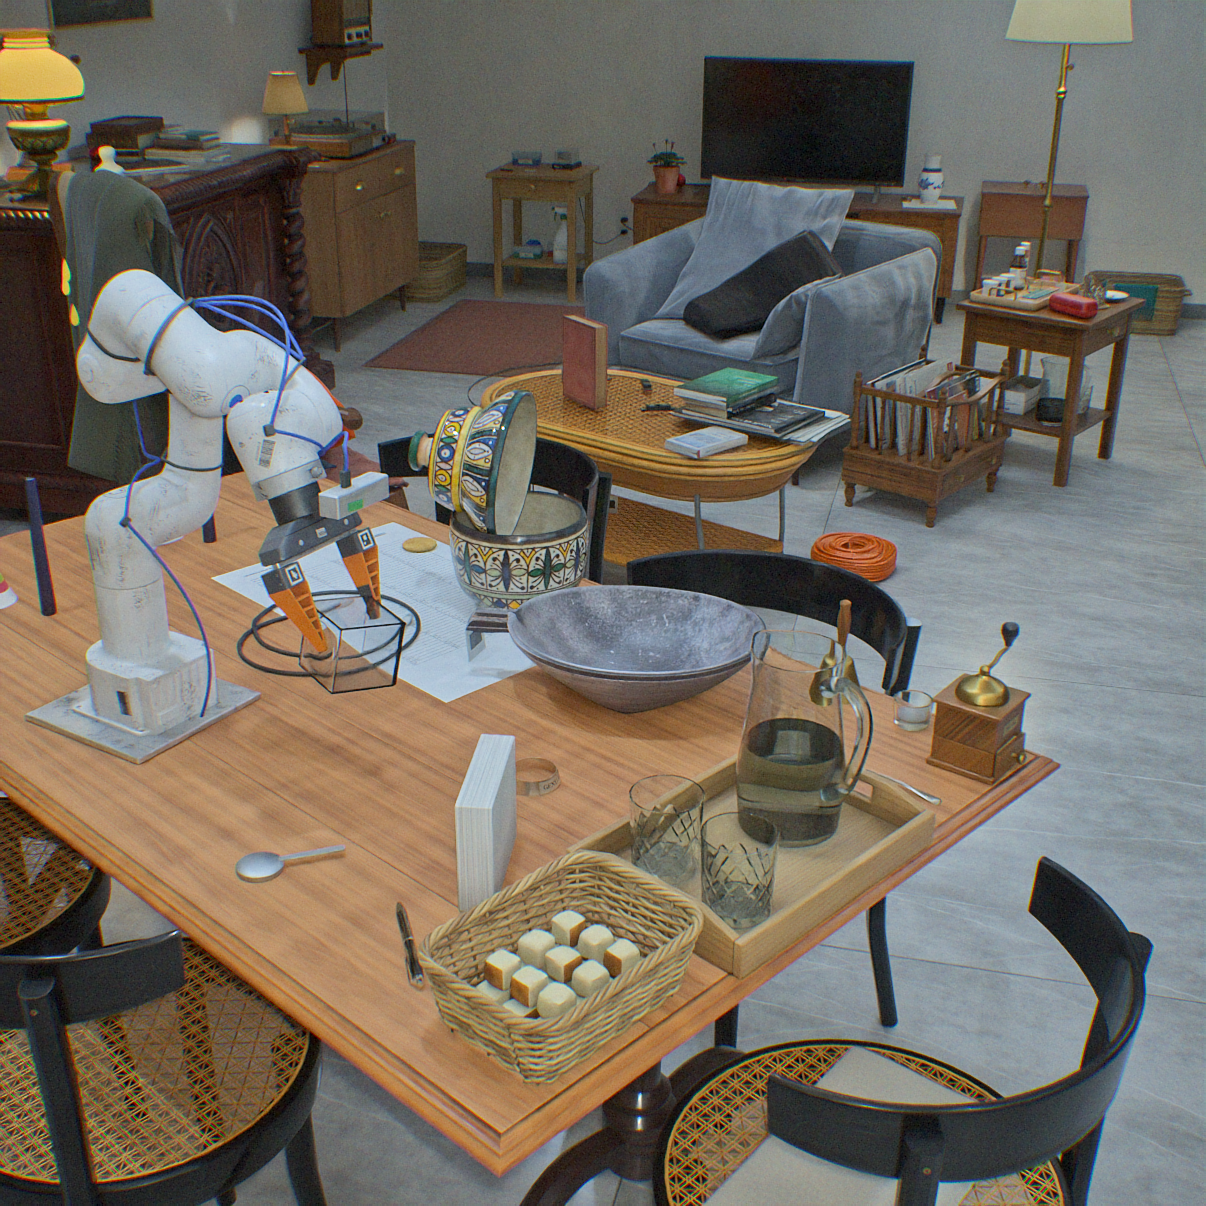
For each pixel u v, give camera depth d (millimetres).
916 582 4239
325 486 2689
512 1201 2163
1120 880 2909
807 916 1489
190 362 1590
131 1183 1590
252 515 2553
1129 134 6937
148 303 1619
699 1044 2471
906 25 6981
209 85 5944
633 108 7423
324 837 1650
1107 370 6319
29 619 2163
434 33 7510
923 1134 1260
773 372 4858
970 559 4397
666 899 1416
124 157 5041
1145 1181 2207
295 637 2115
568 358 4042
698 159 7444
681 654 2003
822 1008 2556
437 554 2399
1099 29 4960
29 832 2289
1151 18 6730
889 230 5298
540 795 1732
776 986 2609
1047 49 6879
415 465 2136
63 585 2276
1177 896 2862
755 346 4862
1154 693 3628
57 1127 1500
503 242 7848
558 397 4149
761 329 5114
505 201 7760
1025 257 5157
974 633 3932
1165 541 4539
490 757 1563
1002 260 7289
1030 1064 2433
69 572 2322
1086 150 7007
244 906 1532
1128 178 7011
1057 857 2980
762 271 5120
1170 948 2715
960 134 7110
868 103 6935
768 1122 1320
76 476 4463
